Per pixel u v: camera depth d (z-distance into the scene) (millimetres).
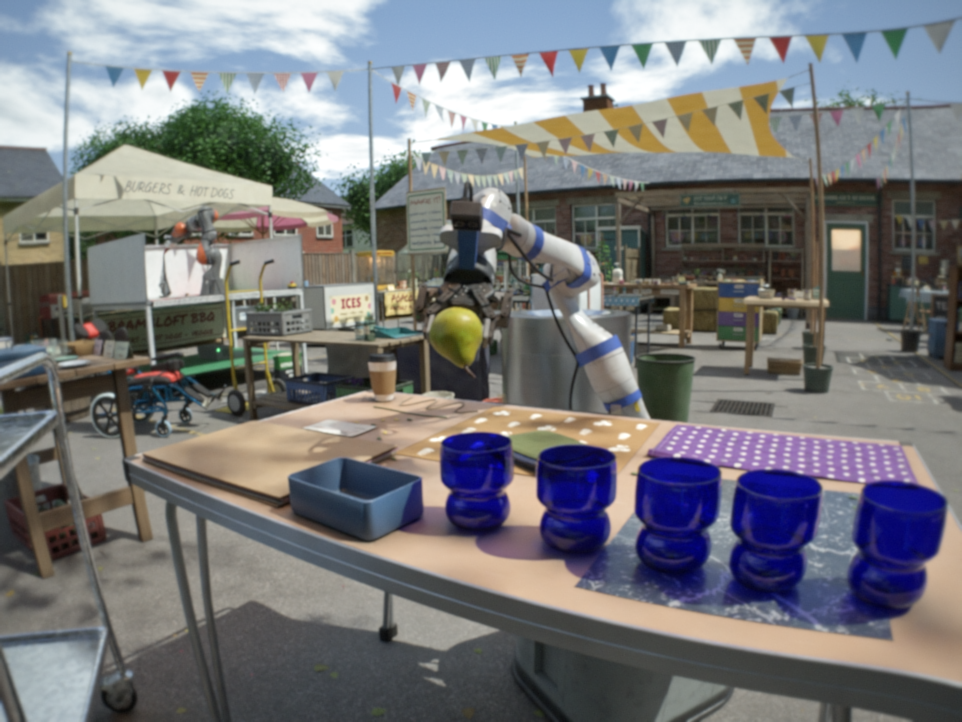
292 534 663
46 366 951
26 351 1565
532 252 1069
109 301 4761
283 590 1764
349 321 8456
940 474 2310
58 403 998
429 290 833
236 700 1215
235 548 2051
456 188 15841
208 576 938
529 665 1247
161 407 3577
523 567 561
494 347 6993
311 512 674
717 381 4910
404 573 572
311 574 1876
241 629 1528
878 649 357
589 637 467
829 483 707
